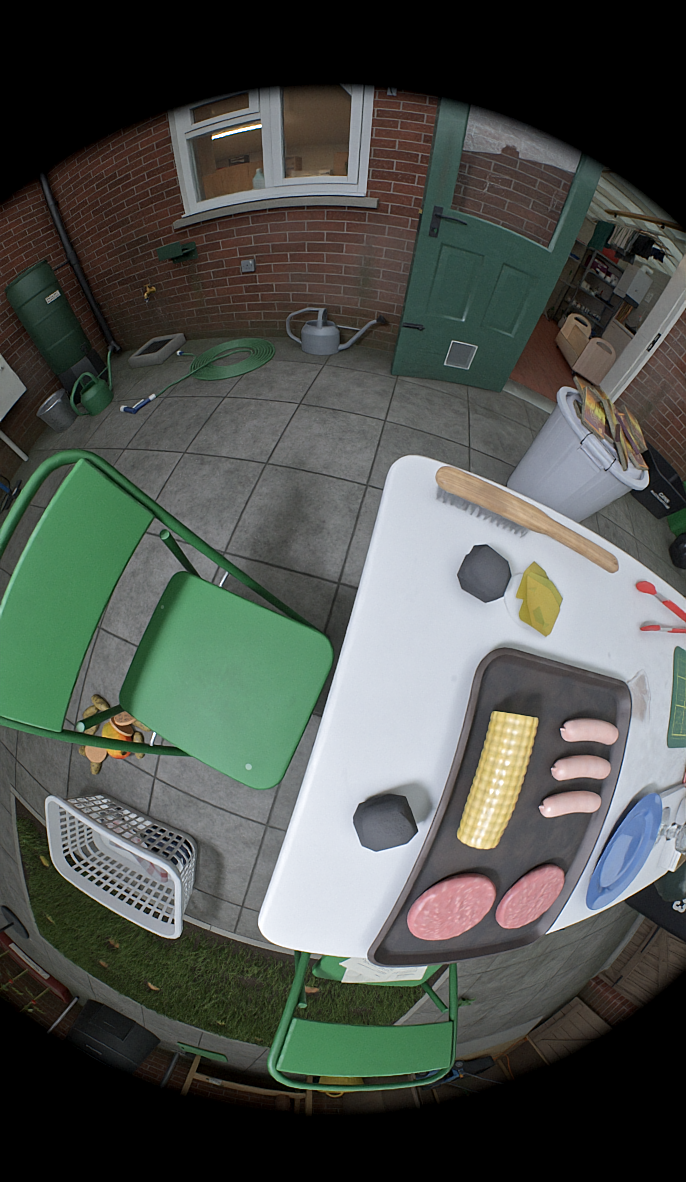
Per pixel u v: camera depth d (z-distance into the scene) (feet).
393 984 0.902
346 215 1.917
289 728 1.569
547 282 1.822
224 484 3.722
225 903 2.223
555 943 1.564
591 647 0.822
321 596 3.315
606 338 4.906
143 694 1.588
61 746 2.667
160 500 3.662
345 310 4.051
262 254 2.864
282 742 1.546
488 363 3.917
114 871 2.185
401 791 0.709
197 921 2.056
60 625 0.988
